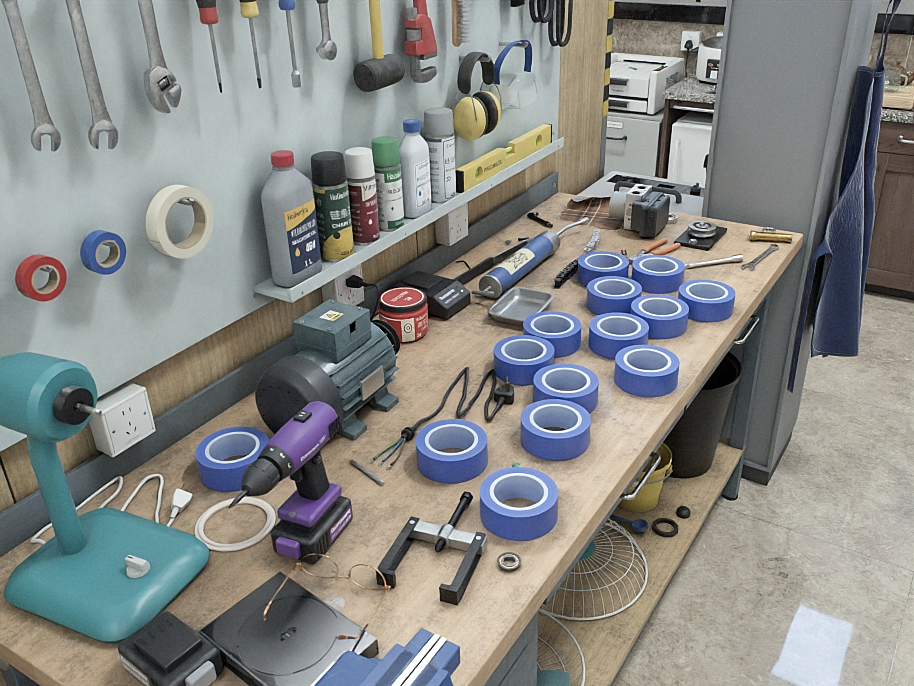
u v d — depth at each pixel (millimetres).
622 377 1603
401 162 1796
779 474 2740
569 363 1706
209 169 1425
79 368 1079
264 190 1490
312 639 1083
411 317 1764
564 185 2658
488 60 1928
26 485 1303
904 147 3471
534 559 1231
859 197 2281
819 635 2179
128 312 1356
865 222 2362
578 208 2457
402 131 1849
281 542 1219
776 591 2310
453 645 944
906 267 3666
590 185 2828
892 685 2047
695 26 4204
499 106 2012
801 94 2159
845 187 2340
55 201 1207
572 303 1936
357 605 1165
